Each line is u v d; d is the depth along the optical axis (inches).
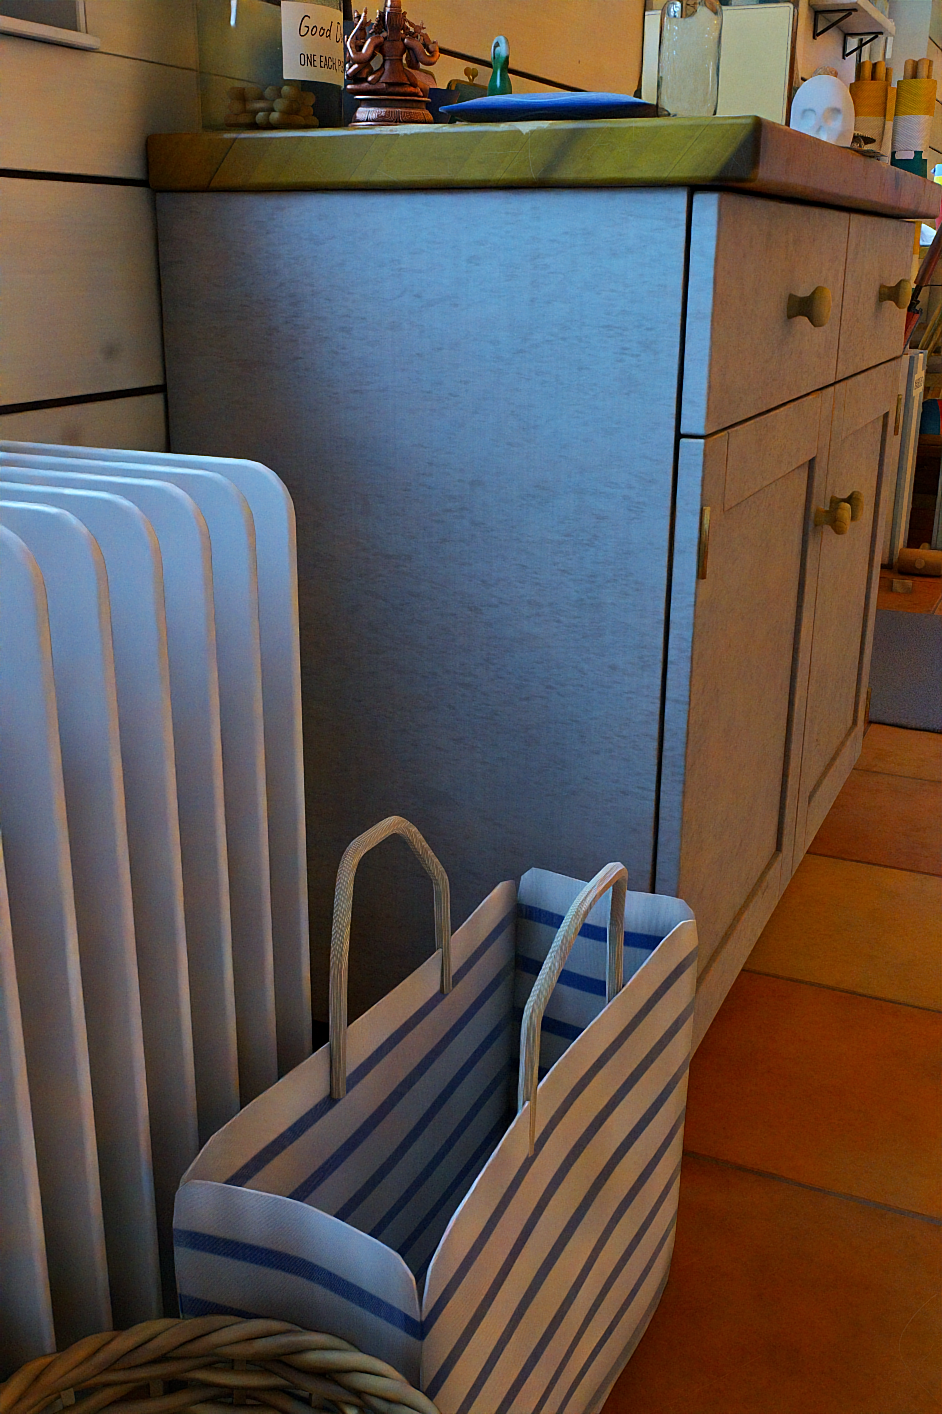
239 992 31.88
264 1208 25.32
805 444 48.29
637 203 35.21
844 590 62.30
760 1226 42.42
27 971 25.39
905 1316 38.87
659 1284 38.76
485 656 40.76
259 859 30.52
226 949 29.63
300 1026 33.50
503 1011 39.62
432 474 39.79
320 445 41.06
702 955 45.81
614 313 36.26
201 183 39.81
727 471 38.80
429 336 38.62
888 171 50.26
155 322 42.13
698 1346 37.74
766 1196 43.77
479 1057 38.40
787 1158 45.61
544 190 36.11
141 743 26.83
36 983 25.38
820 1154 45.83
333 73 39.83
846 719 68.43
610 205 35.51
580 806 40.86
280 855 32.25
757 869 52.55
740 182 33.76
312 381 40.56
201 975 30.07
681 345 35.92
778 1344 37.84
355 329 39.51
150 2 39.92
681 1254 41.21
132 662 26.35
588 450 37.63
